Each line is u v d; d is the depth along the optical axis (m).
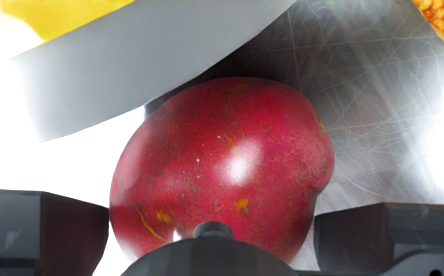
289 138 0.259
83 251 0.250
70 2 0.172
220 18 0.180
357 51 0.306
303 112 0.266
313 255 0.341
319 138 0.266
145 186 0.261
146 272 0.172
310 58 0.306
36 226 0.208
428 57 0.308
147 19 0.179
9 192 0.209
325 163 0.266
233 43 0.182
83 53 0.181
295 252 0.273
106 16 0.178
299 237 0.269
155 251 0.184
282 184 0.257
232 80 0.274
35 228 0.209
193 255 0.173
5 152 0.190
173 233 0.258
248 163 0.254
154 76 0.184
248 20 0.180
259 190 0.254
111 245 0.334
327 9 0.298
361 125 0.318
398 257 0.199
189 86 0.307
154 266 0.174
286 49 0.304
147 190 0.261
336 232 0.254
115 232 0.278
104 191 0.323
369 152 0.323
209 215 0.254
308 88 0.311
